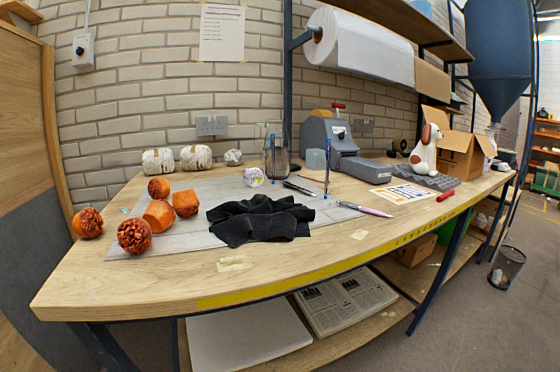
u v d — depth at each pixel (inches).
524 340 20.65
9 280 11.55
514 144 142.85
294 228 14.09
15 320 10.45
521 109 143.60
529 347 18.63
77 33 20.97
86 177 28.90
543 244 48.38
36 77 17.82
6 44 10.54
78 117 25.65
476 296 37.95
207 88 33.73
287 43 33.71
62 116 24.19
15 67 13.10
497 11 33.71
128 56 26.55
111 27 23.46
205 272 10.25
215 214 15.49
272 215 14.73
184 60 30.65
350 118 46.77
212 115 35.48
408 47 29.92
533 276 35.98
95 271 8.79
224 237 13.45
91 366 20.54
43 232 20.08
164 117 32.35
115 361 8.98
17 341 9.52
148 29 26.31
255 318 32.24
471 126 72.75
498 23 35.18
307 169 32.32
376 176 24.09
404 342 32.00
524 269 40.30
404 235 13.86
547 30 85.61
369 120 46.96
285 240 13.56
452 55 47.25
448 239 49.67
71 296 6.64
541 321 22.10
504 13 32.29
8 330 8.99
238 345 26.69
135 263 10.17
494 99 48.38
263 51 35.27
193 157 30.24
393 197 20.58
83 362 19.14
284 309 34.39
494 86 45.58
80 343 20.67
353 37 25.39
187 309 8.61
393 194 21.45
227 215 15.64
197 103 33.84
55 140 23.42
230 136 37.78
